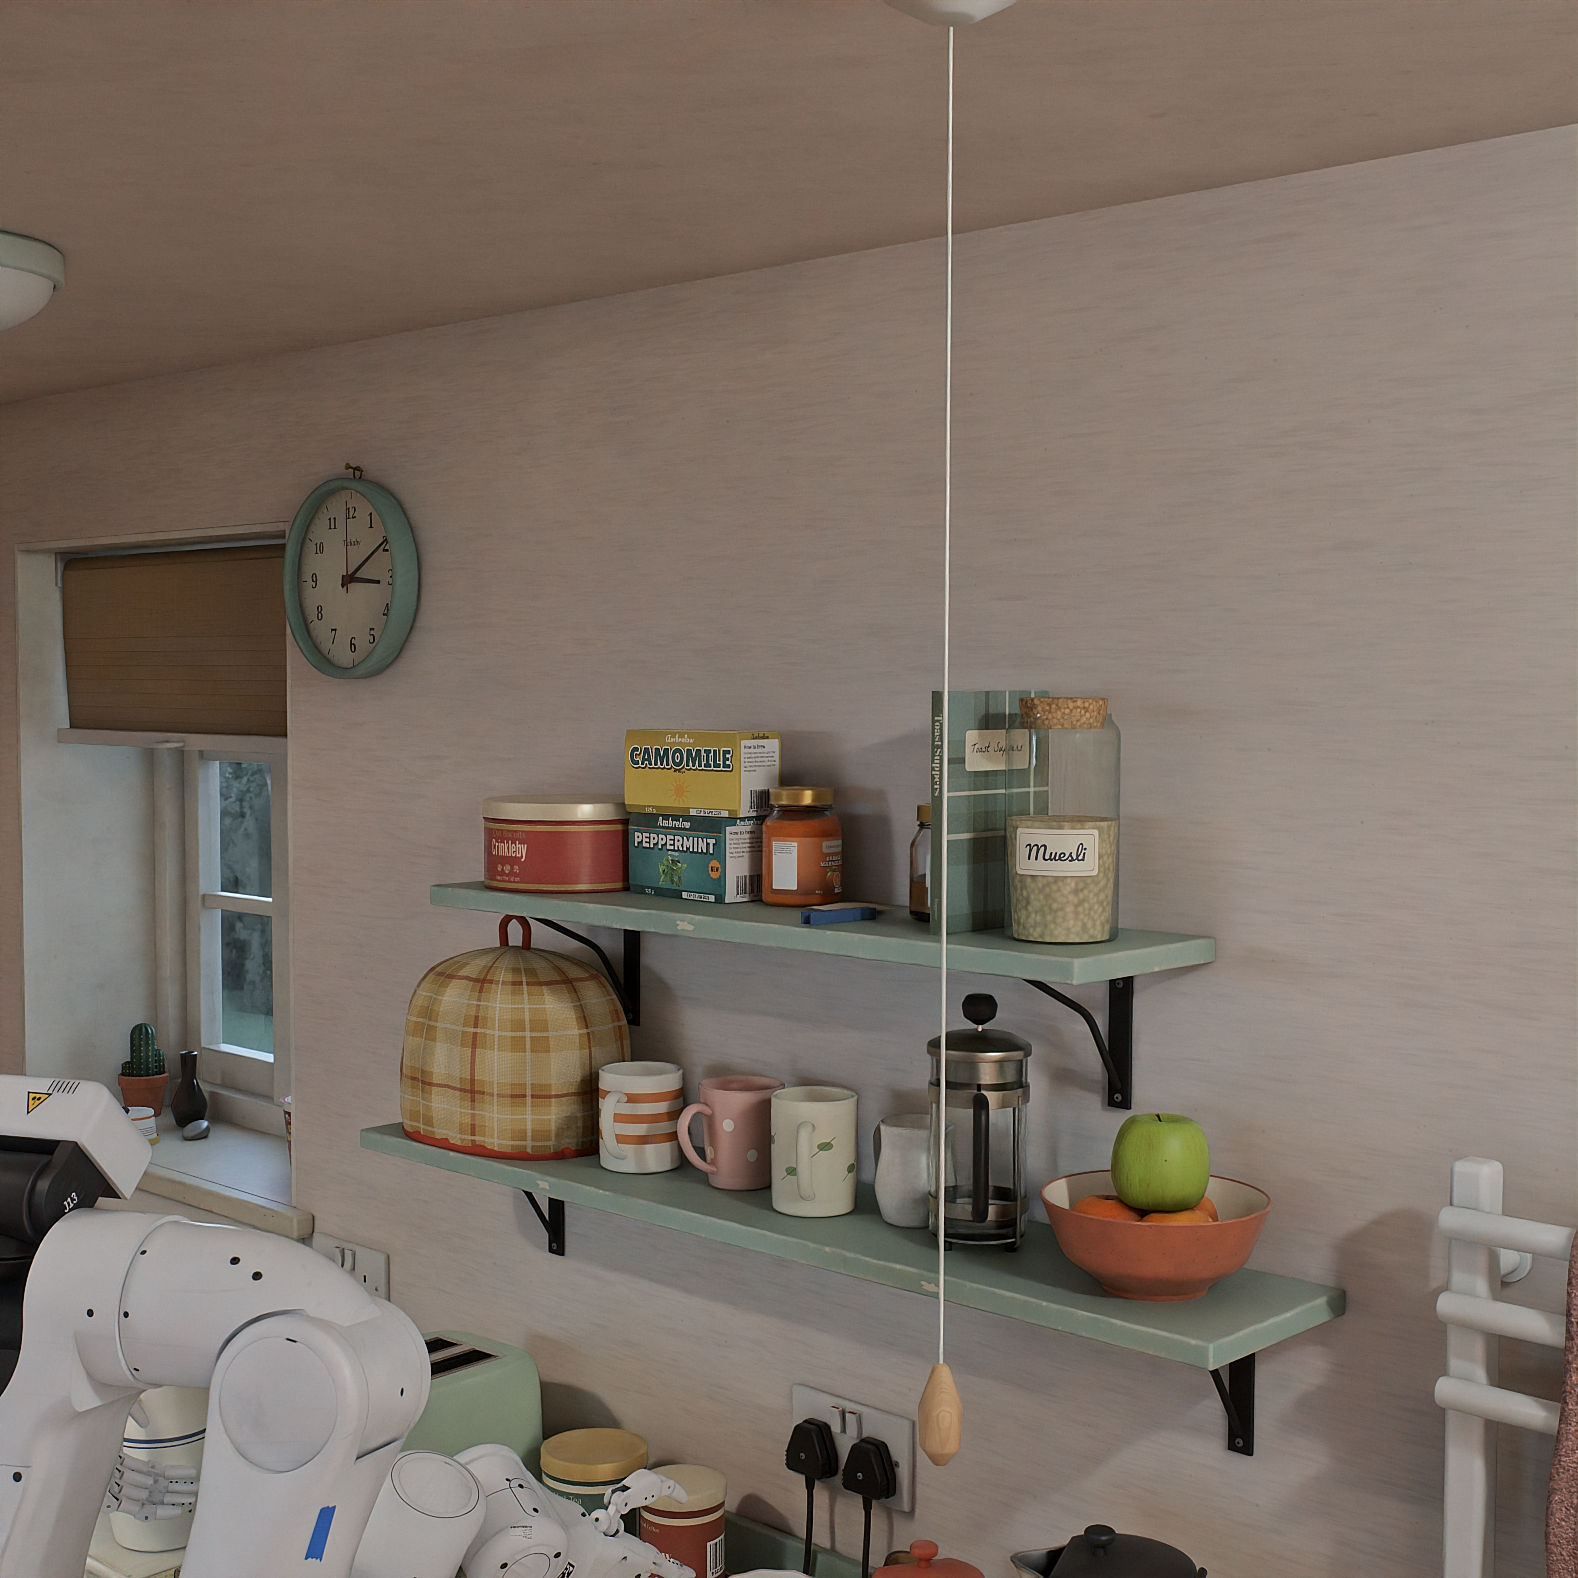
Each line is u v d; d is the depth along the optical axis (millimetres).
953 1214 1796
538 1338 2403
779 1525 2151
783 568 2098
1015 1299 1683
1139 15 1292
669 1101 2087
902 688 1999
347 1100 2642
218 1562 1190
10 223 1903
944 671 1211
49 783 3225
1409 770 1649
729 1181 2014
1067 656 1867
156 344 2603
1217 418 1755
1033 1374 1922
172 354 2685
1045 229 1866
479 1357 2275
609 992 2209
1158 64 1395
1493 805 1603
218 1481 1204
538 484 2348
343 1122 2650
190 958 3355
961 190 1760
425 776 2509
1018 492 1897
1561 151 1549
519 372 2364
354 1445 1204
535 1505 1564
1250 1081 1756
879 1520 2058
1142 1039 1828
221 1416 1214
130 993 3336
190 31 1331
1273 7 1275
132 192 1778
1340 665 1686
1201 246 1759
